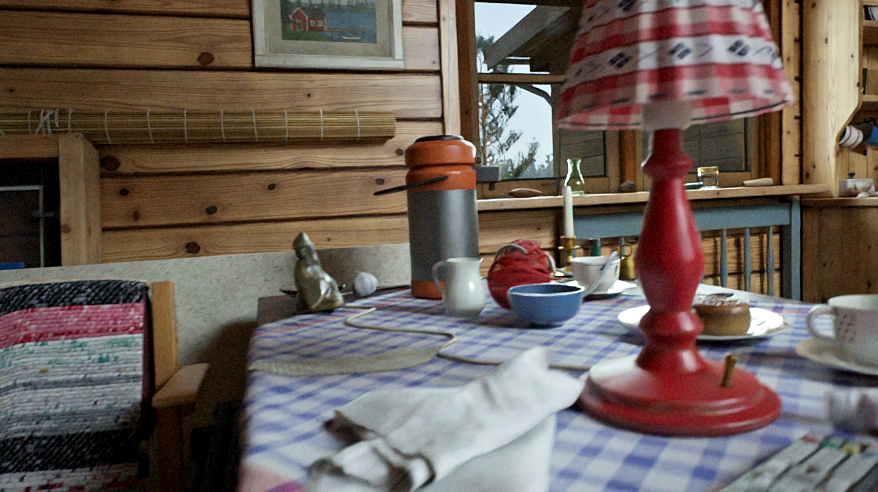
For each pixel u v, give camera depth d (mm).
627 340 718
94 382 959
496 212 1898
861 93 2003
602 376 500
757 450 403
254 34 1640
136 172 1593
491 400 441
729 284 2177
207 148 1639
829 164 2117
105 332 975
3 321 938
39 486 898
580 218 1930
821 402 485
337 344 768
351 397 554
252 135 1599
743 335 646
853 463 340
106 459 935
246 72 1660
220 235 1662
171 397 787
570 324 821
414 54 1790
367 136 1697
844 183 2140
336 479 385
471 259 938
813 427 436
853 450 359
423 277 1082
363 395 552
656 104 472
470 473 360
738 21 412
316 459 401
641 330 496
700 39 407
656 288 481
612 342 711
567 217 1309
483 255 1911
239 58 1649
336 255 1373
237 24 1642
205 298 1284
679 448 412
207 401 1262
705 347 670
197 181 1636
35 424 929
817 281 2194
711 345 677
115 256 1589
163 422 987
